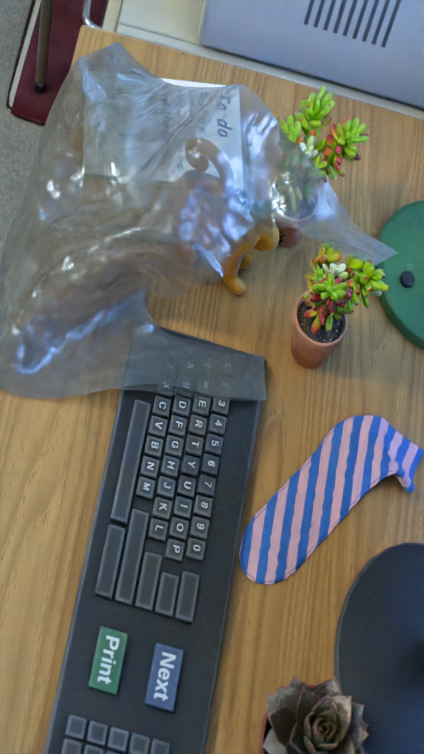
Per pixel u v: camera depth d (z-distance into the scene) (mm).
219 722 1045
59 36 2384
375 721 1054
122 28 1453
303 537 1141
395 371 1247
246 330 1243
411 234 1310
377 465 1176
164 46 1410
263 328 1247
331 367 1237
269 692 1065
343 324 1204
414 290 1275
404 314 1262
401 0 1338
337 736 951
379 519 1164
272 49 1430
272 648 1086
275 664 1079
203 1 1460
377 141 1391
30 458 1139
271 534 1137
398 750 1044
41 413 1163
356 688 1067
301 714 969
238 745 1038
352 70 1431
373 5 1351
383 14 1358
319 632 1100
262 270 1281
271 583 1114
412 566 1133
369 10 1358
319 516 1153
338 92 1458
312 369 1233
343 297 1090
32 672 1041
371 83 1441
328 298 1095
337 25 1383
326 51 1417
